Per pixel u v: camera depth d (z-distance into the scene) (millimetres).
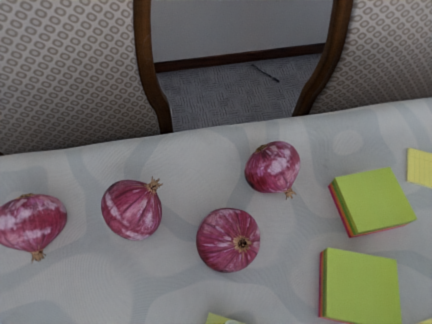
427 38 697
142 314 369
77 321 363
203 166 459
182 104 1482
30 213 347
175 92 1514
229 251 348
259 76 1584
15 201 356
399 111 512
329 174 465
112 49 598
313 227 426
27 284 379
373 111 509
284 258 406
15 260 391
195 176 452
